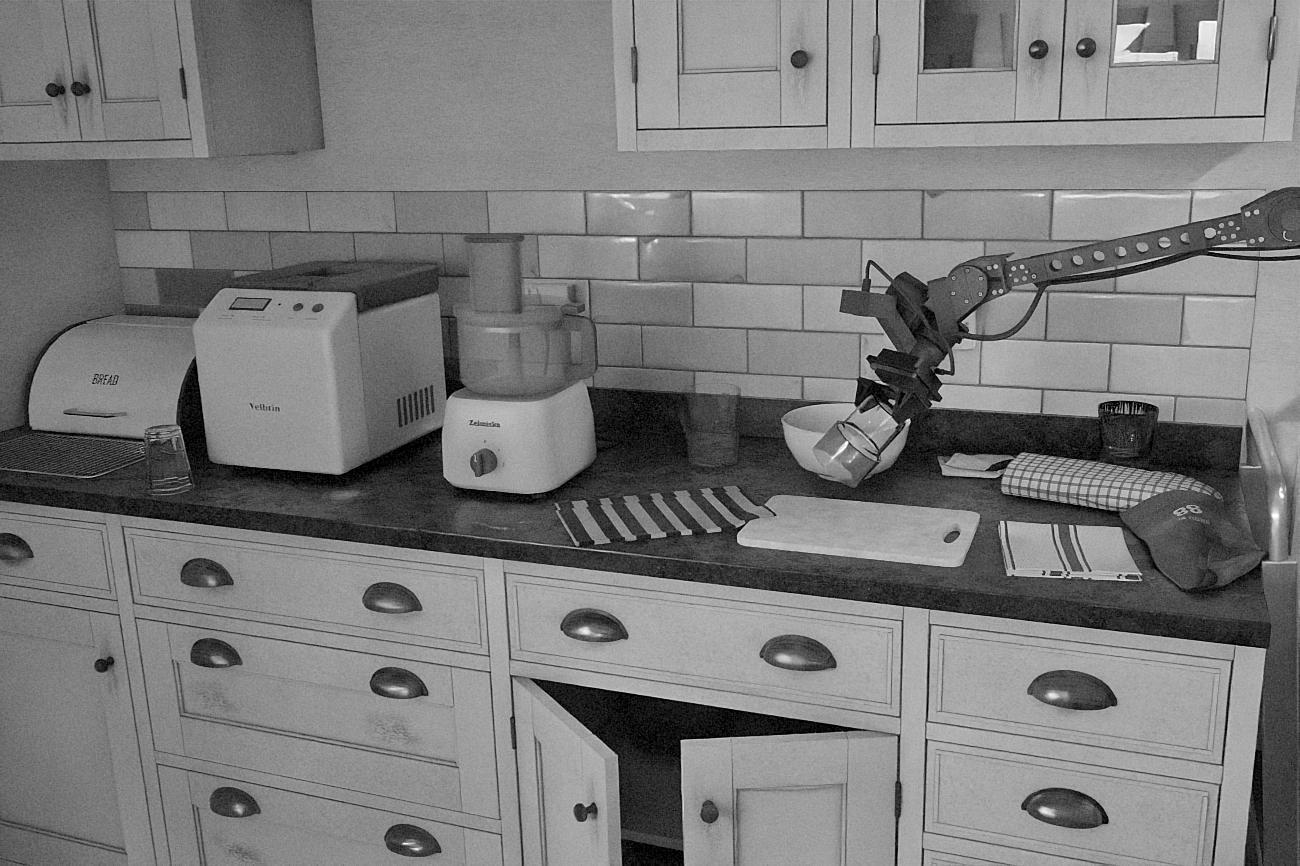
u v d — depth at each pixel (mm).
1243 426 1926
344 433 1994
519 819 1878
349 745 1968
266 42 2227
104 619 2093
